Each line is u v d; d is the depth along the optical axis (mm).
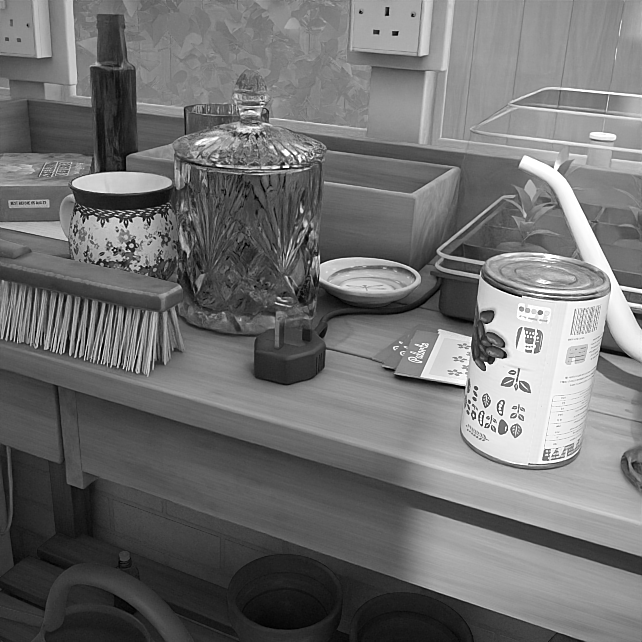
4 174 954
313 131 981
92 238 661
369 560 560
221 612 1226
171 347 621
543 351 454
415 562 543
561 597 503
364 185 941
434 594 1157
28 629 1174
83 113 1105
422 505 526
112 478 646
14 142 1134
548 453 479
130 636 983
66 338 628
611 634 497
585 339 455
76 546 1354
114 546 1358
